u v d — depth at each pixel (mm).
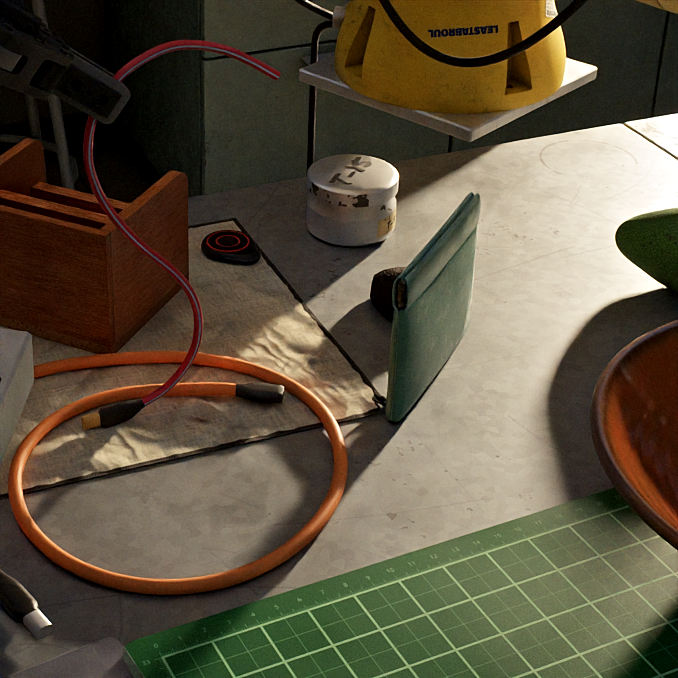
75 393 855
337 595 695
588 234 1016
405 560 716
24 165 960
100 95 711
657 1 994
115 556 729
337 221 995
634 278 961
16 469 779
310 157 1422
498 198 1067
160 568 720
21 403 549
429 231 1025
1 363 538
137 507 762
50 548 724
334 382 859
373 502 762
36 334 909
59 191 967
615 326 909
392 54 1181
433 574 707
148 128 2841
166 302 941
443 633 671
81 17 3000
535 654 658
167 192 906
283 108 2542
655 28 2726
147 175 3048
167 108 2693
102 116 721
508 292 948
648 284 954
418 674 649
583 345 891
